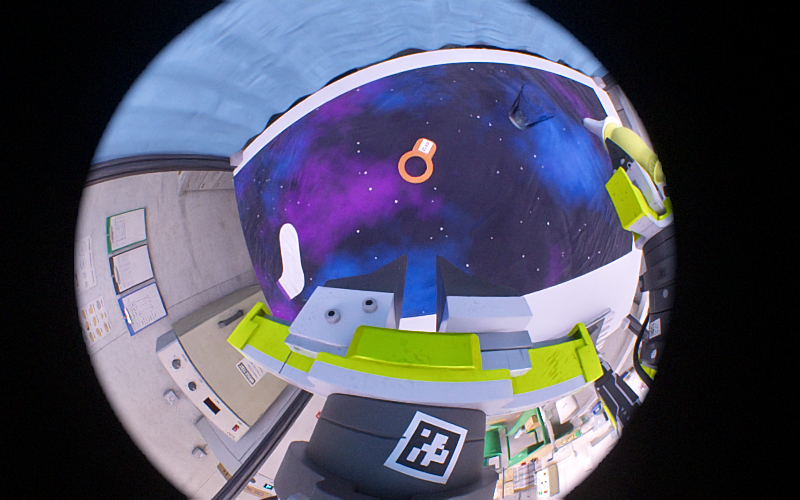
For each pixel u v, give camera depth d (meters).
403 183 0.311
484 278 0.314
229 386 0.443
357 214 0.355
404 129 0.277
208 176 0.674
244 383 0.521
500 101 0.190
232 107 0.213
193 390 0.270
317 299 0.073
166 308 0.489
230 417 0.361
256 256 0.490
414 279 0.359
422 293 0.363
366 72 0.244
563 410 0.439
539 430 0.907
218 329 0.503
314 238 0.402
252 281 1.229
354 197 0.347
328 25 0.092
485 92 0.193
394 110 0.267
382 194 0.329
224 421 0.323
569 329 0.258
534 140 0.194
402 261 0.112
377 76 0.244
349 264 0.393
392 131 0.284
